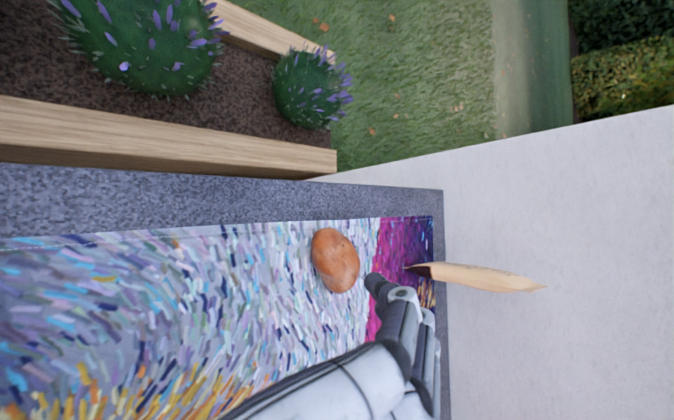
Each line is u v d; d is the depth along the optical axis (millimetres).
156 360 200
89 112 535
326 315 307
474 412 456
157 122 610
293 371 275
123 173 193
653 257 295
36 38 520
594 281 334
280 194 275
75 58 555
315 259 274
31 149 504
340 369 76
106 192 186
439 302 476
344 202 334
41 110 492
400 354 83
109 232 186
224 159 704
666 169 288
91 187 181
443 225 496
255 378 250
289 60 738
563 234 359
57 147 504
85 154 556
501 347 422
